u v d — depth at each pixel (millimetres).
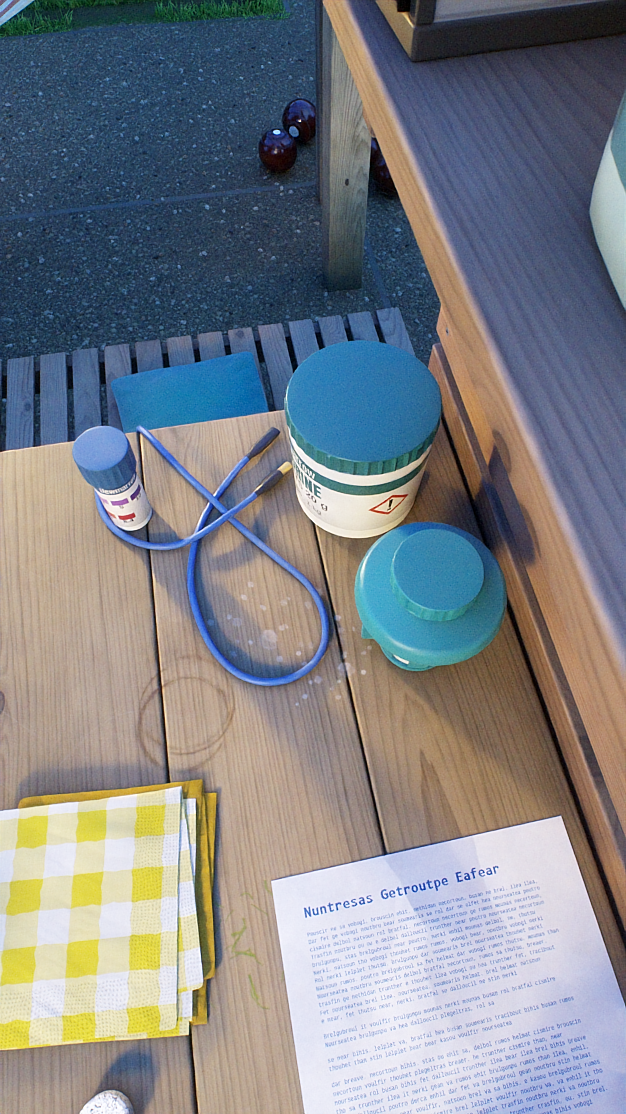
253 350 1437
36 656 536
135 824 469
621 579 146
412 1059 417
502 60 242
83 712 515
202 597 561
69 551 579
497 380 175
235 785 492
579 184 209
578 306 185
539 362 175
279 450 632
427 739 509
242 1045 420
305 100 2221
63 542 583
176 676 529
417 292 1985
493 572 458
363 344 529
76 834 465
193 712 516
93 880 454
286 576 571
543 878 465
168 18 2692
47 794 488
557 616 477
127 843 464
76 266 2018
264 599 561
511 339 179
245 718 515
